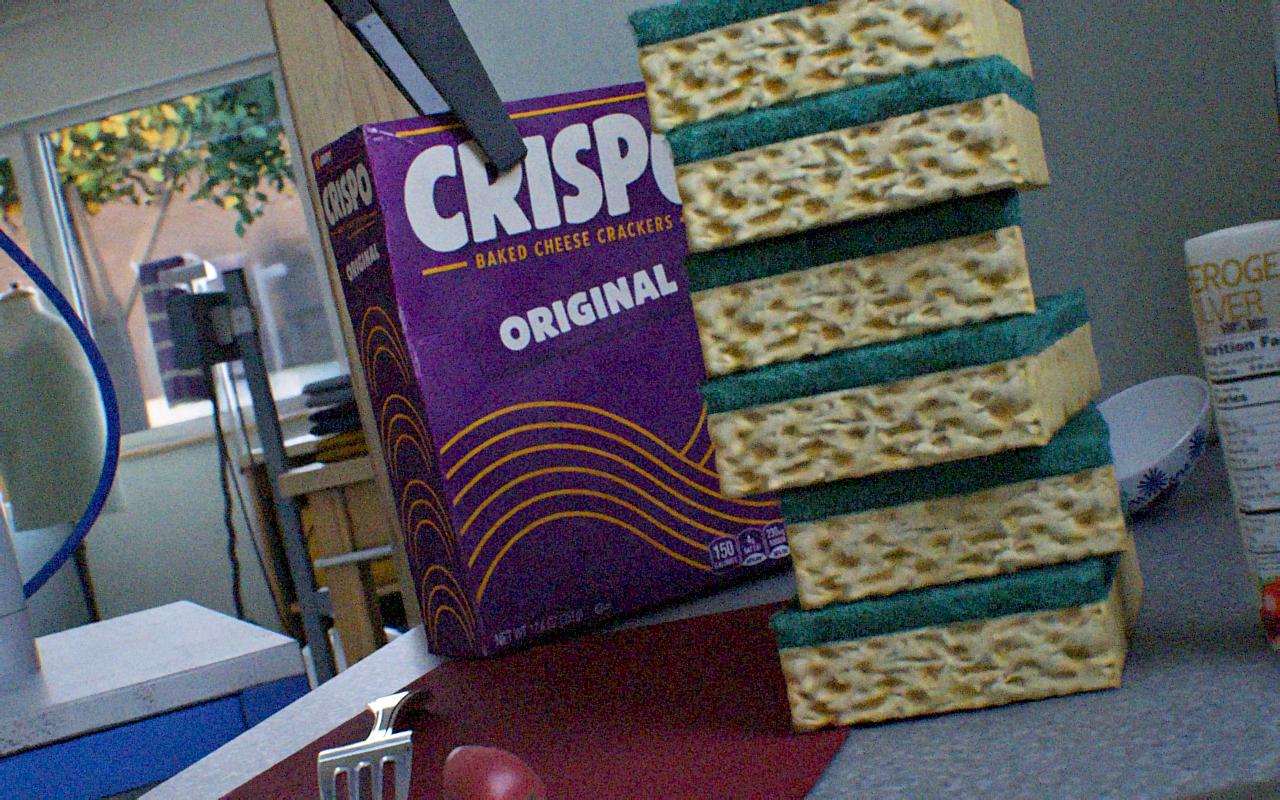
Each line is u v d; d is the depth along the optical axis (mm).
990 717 515
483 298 808
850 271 522
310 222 6254
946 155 504
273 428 3378
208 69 6271
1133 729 471
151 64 6260
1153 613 599
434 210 798
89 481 5828
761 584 844
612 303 834
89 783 908
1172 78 991
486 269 809
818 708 538
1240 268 494
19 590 1063
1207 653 531
